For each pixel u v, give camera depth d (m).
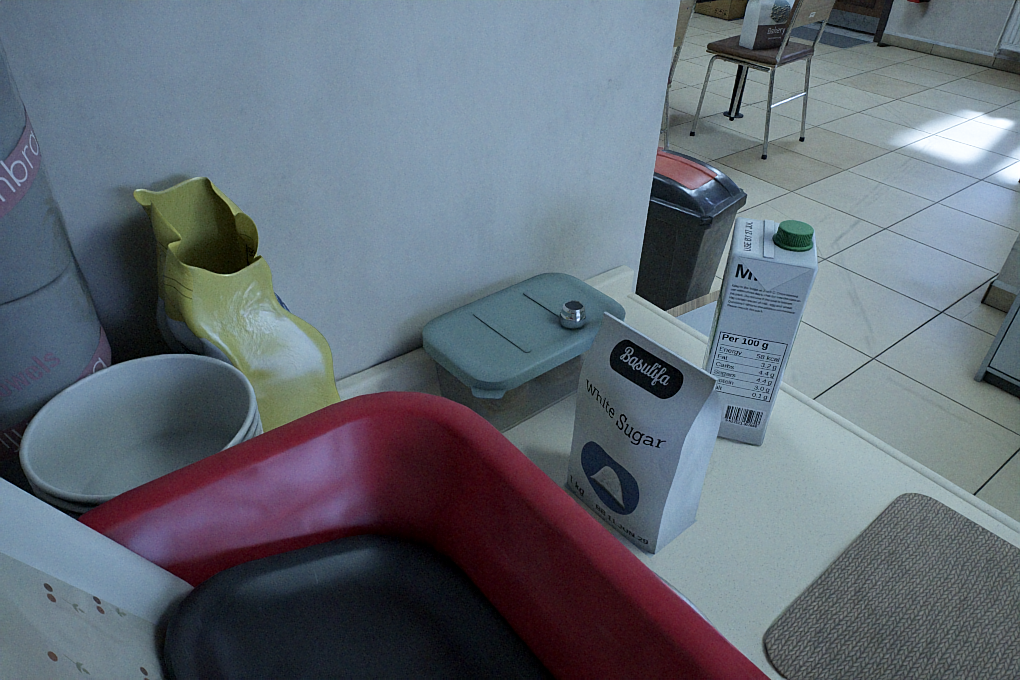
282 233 0.565
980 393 2.148
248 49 0.484
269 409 0.466
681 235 2.149
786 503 0.608
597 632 0.312
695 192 2.104
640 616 0.290
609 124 0.739
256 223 0.547
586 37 0.664
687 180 2.153
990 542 0.577
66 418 0.400
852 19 6.138
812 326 2.417
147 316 0.528
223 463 0.347
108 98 0.446
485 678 0.332
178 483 0.335
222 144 0.503
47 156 0.440
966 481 1.850
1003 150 3.868
